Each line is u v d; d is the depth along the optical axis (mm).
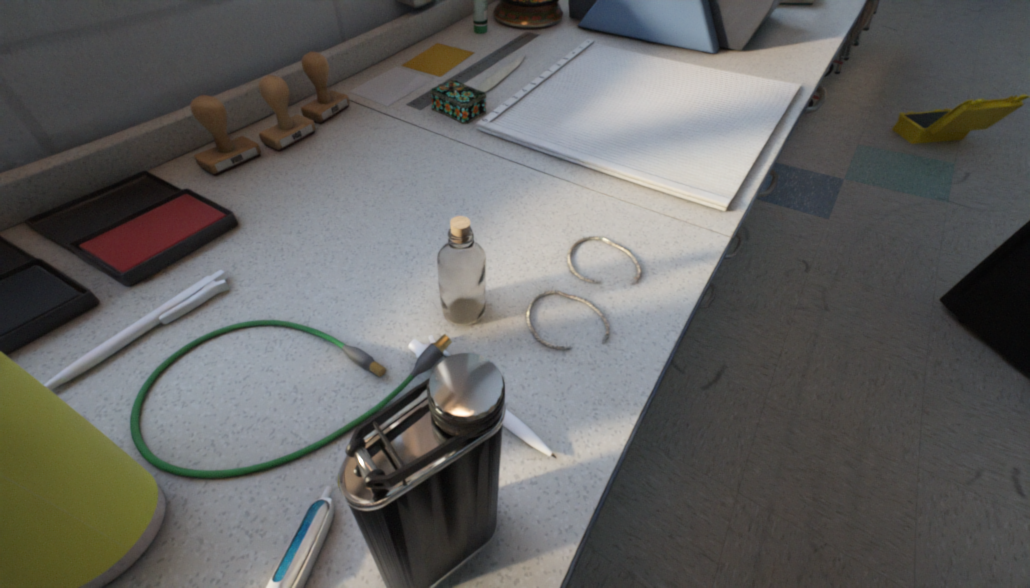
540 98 703
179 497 327
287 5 674
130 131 554
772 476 1225
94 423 363
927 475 1245
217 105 540
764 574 1087
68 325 423
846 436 1303
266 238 500
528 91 709
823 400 1371
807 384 1404
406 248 492
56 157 516
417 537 230
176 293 447
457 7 899
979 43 2889
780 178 2083
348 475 192
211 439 353
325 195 551
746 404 1355
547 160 606
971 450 1293
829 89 2604
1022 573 1121
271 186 561
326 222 519
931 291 1651
